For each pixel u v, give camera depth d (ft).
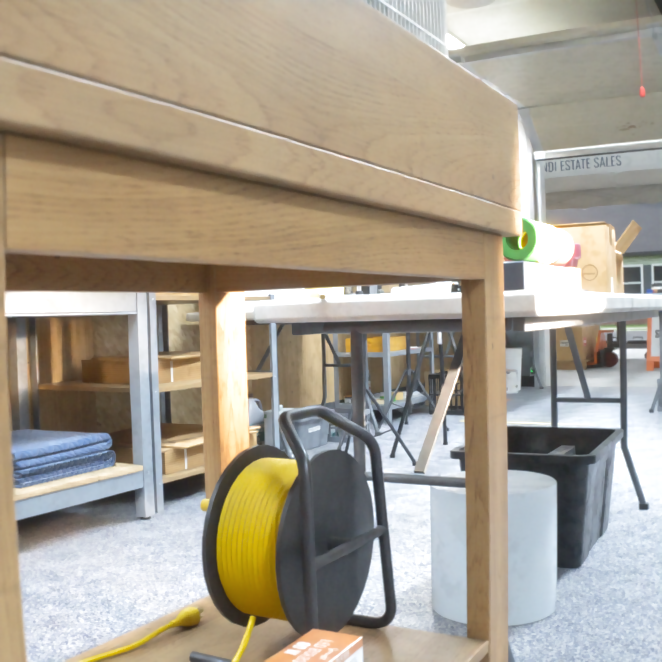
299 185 2.463
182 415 14.087
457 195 3.534
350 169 2.713
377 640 4.101
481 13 20.165
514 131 4.262
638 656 5.397
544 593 6.209
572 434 8.974
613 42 17.786
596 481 7.879
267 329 16.340
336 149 2.635
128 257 1.956
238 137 2.182
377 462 4.152
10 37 1.538
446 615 6.328
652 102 22.127
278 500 3.753
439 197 3.360
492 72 19.982
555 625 6.073
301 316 5.360
